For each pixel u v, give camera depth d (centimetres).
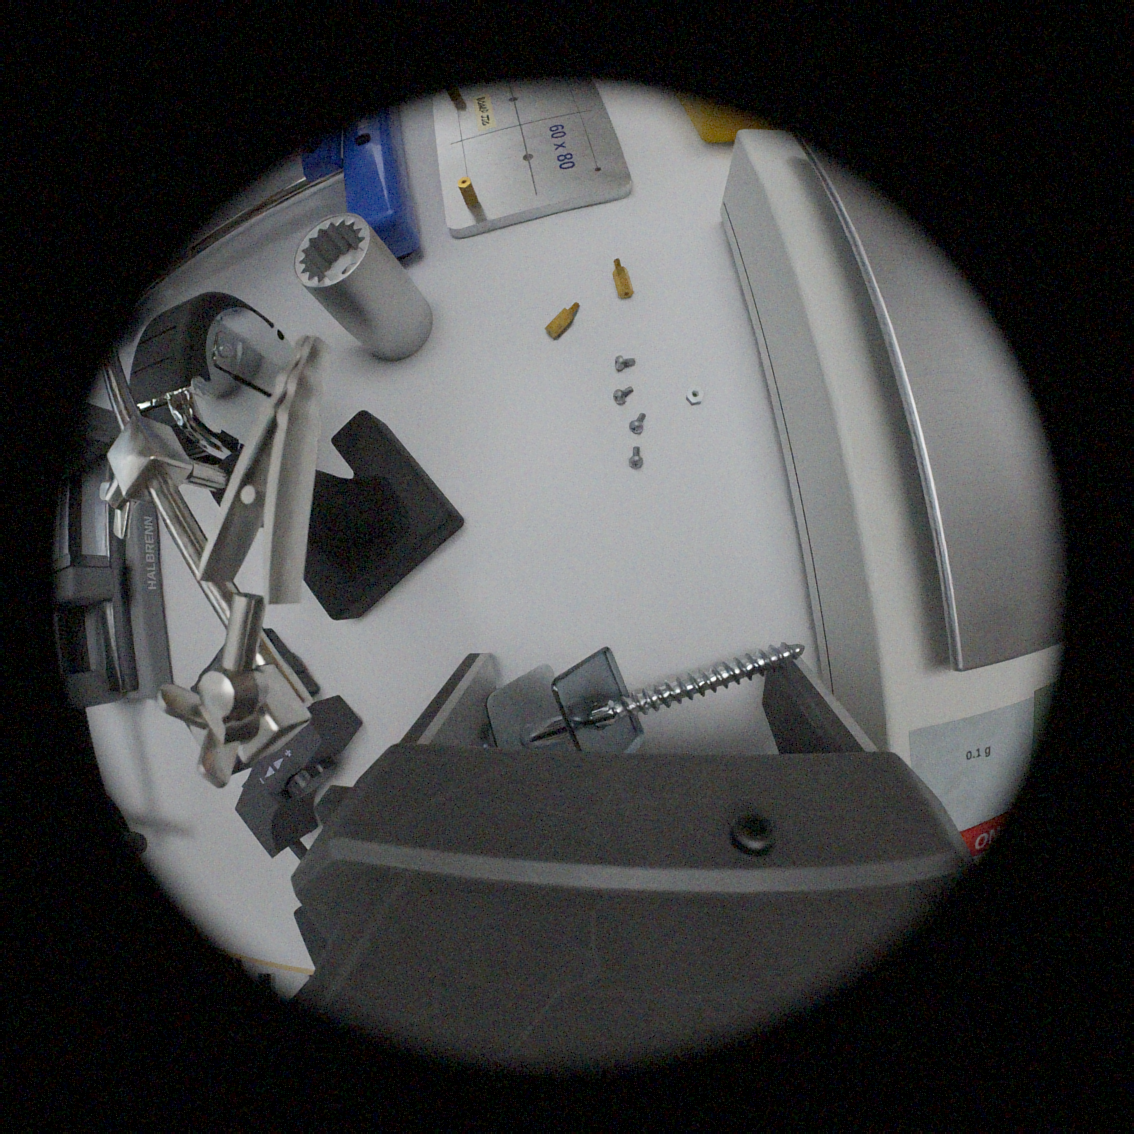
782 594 14.6
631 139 15.6
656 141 15.4
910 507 10.0
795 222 10.5
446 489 16.2
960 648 8.6
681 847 5.8
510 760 7.6
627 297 15.5
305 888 6.6
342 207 17.2
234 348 13.2
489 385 16.1
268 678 6.5
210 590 7.3
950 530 8.6
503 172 15.7
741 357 14.9
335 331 17.0
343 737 15.6
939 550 8.8
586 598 15.5
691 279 15.2
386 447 15.0
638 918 5.1
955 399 8.6
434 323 16.4
